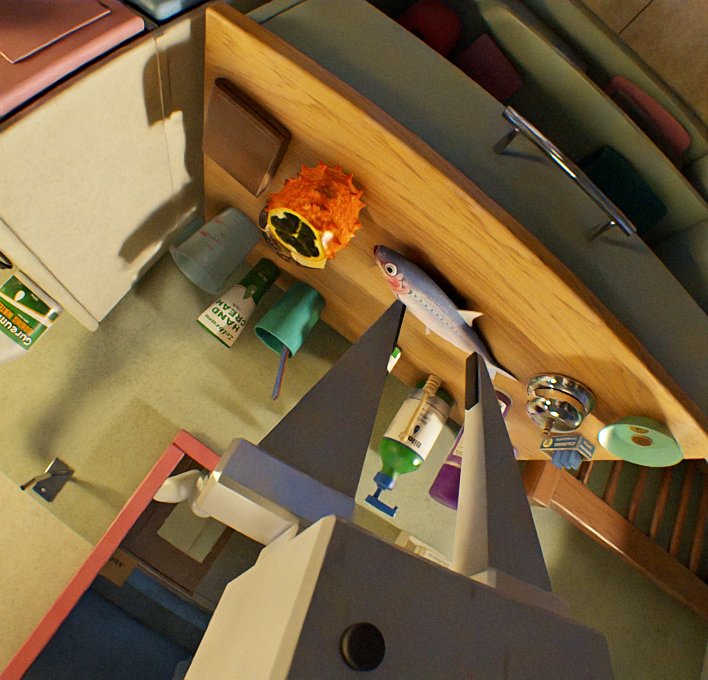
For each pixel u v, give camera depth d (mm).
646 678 702
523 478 677
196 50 329
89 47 244
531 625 57
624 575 751
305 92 297
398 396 686
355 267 471
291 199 310
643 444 402
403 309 162
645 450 408
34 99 238
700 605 715
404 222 362
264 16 308
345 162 340
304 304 563
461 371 528
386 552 55
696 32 565
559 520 730
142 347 571
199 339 603
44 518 463
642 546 698
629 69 611
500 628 54
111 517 495
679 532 756
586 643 59
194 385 583
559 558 708
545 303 340
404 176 317
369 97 315
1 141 219
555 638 57
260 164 379
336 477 87
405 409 596
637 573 765
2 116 220
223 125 358
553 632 58
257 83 314
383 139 297
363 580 50
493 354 452
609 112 517
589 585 715
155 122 357
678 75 628
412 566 55
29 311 425
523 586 87
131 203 420
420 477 661
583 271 345
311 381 644
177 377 577
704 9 537
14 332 415
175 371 579
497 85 535
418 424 573
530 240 310
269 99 323
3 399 482
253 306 571
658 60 629
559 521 729
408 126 319
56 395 511
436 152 302
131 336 569
